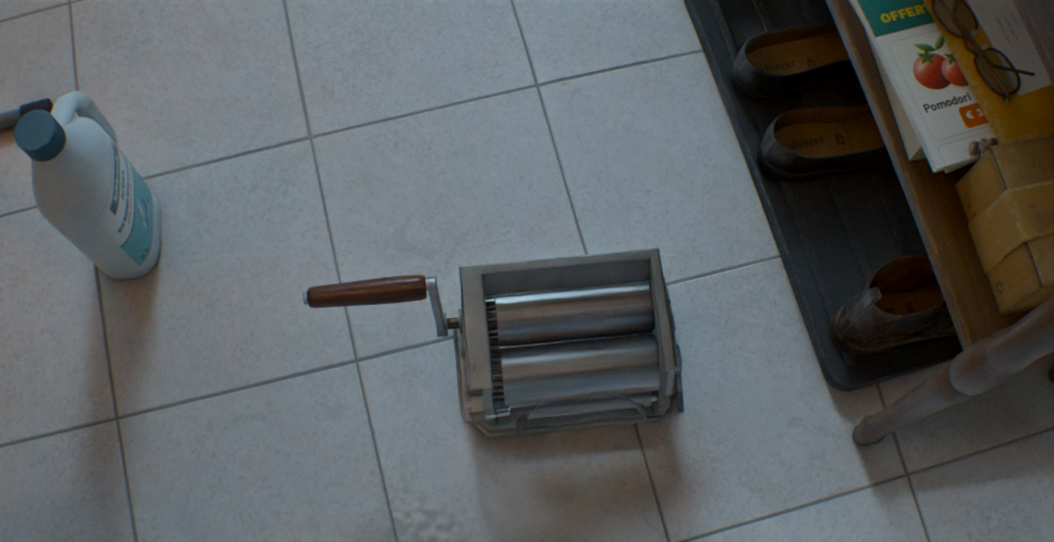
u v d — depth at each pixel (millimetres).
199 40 1404
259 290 1293
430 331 1281
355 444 1236
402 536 1203
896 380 1271
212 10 1419
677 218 1333
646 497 1222
